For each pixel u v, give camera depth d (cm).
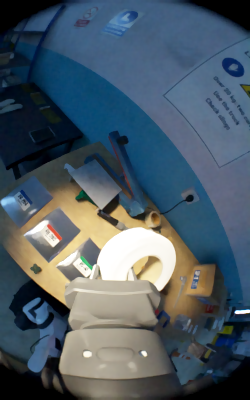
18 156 46.8
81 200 54.9
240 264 71.7
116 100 55.7
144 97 48.3
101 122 69.7
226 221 62.8
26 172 96.6
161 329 46.9
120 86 48.9
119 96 53.3
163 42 22.2
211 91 30.8
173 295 63.9
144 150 67.9
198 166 56.4
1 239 27.9
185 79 33.0
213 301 58.9
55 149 114.6
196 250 93.0
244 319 163.8
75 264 40.5
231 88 24.2
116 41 28.0
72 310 7.4
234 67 15.7
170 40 19.9
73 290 10.2
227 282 95.0
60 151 111.7
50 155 127.6
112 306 8.7
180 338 48.8
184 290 71.7
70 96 65.7
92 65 43.8
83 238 48.8
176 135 53.3
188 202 67.4
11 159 43.8
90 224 53.2
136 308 8.6
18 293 53.7
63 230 44.0
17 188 37.1
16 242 31.6
